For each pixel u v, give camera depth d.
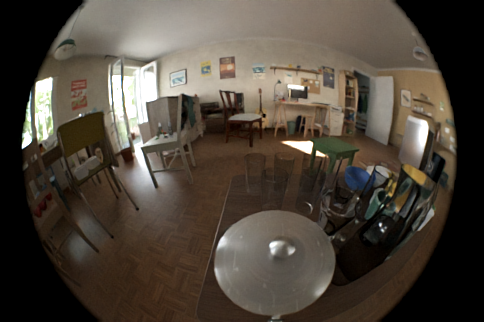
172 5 0.740
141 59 2.159
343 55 1.971
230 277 0.093
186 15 1.104
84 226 0.374
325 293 0.099
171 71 2.725
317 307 0.076
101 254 0.282
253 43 2.303
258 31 1.923
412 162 0.693
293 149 1.871
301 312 0.078
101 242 0.363
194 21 1.345
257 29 1.837
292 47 2.216
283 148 1.926
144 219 0.697
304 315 0.069
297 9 0.950
